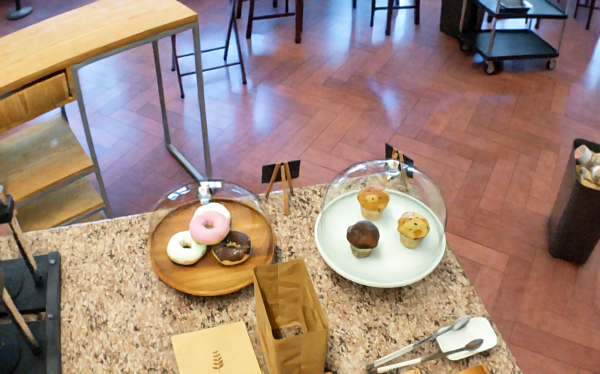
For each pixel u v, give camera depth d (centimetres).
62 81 187.2
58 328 102.8
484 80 373.3
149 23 205.5
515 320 215.5
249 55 389.3
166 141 299.9
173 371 99.0
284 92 350.4
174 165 291.7
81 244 123.7
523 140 318.0
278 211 134.8
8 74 177.0
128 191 274.7
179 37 413.4
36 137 231.2
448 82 368.0
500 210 269.3
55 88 186.7
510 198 276.5
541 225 260.7
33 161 217.5
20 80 174.7
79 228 127.8
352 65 380.8
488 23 456.6
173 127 318.9
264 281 97.3
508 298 225.1
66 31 203.4
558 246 237.2
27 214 222.8
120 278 116.5
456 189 281.4
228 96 345.8
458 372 96.0
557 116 341.8
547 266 239.0
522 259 242.9
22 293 108.6
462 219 264.1
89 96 346.5
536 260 242.2
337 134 316.3
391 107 340.1
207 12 451.8
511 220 263.6
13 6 494.8
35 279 110.0
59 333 102.6
